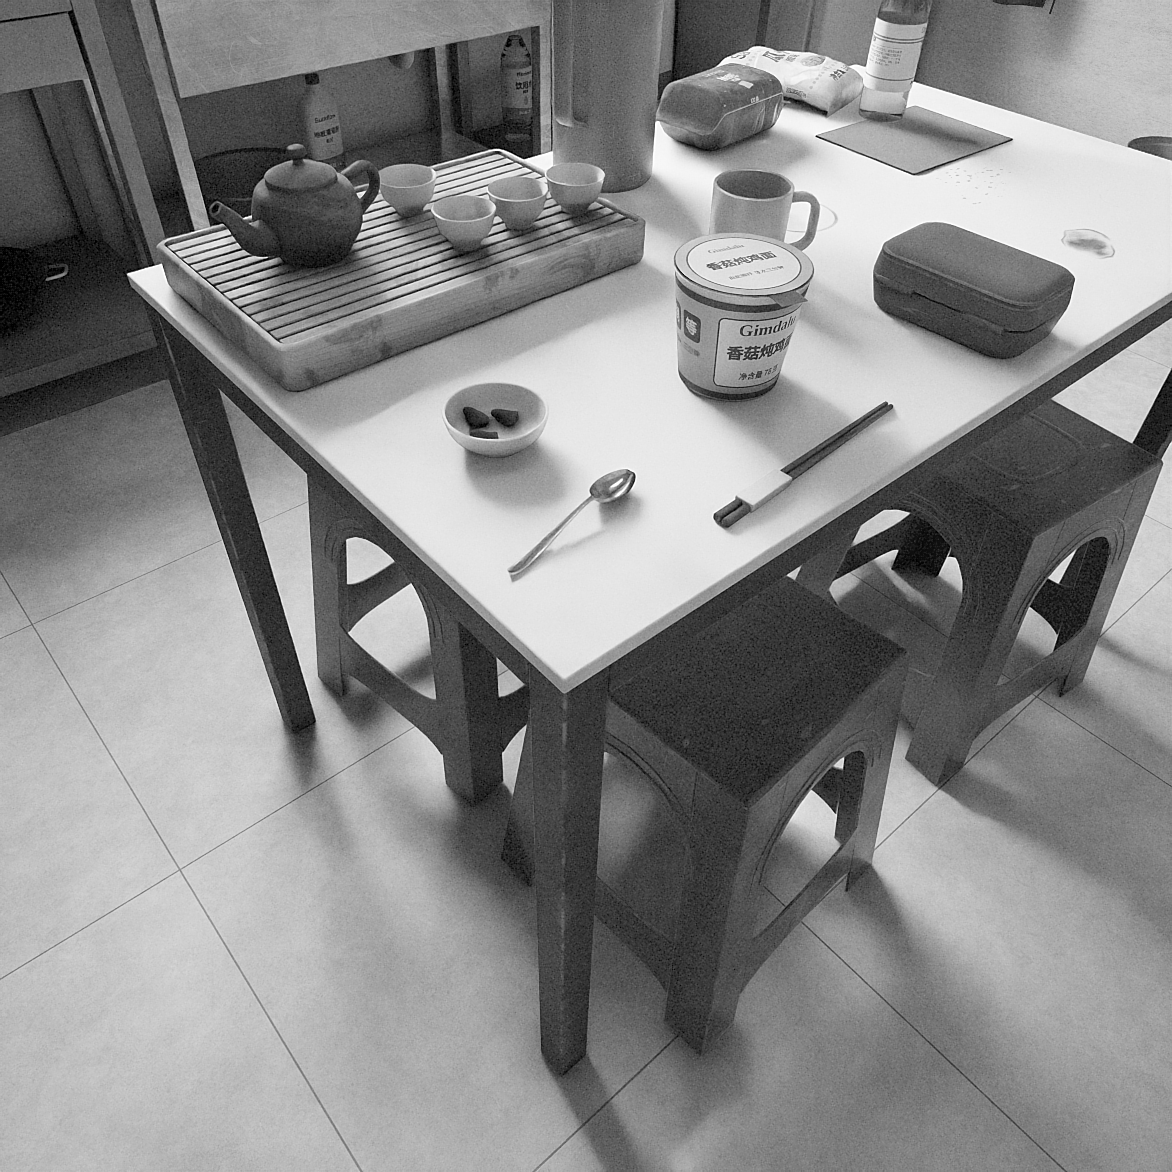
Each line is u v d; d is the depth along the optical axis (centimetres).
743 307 73.7
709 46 306.9
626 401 81.1
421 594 118.8
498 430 76.2
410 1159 104.7
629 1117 108.2
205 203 219.8
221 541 176.8
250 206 217.1
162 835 132.6
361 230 94.6
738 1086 110.9
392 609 165.2
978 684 129.4
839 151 124.7
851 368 85.8
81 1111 107.4
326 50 194.7
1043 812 138.7
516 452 73.6
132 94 224.2
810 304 94.3
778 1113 108.9
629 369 84.8
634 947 113.6
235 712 148.3
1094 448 127.5
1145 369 228.9
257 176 236.9
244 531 117.8
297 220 83.7
